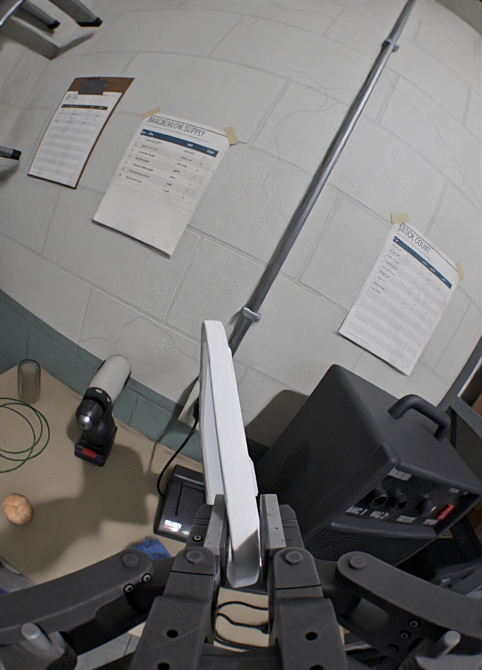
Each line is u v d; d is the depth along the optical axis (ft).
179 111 1.262
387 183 1.251
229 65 1.090
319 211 1.393
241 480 0.278
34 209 1.592
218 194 1.440
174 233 1.538
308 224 1.429
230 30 0.941
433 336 1.510
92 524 1.166
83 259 1.683
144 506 1.484
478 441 1.715
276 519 0.253
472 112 0.813
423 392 1.651
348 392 1.087
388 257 1.406
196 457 2.112
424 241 1.321
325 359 1.682
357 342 1.595
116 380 1.407
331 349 1.655
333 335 1.624
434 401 1.660
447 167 1.097
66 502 1.192
